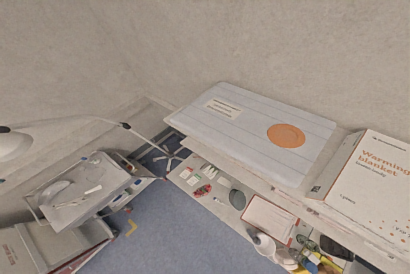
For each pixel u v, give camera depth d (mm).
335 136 344
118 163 1152
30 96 635
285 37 265
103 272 1326
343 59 243
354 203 224
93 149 1147
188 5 322
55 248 927
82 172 1036
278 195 505
